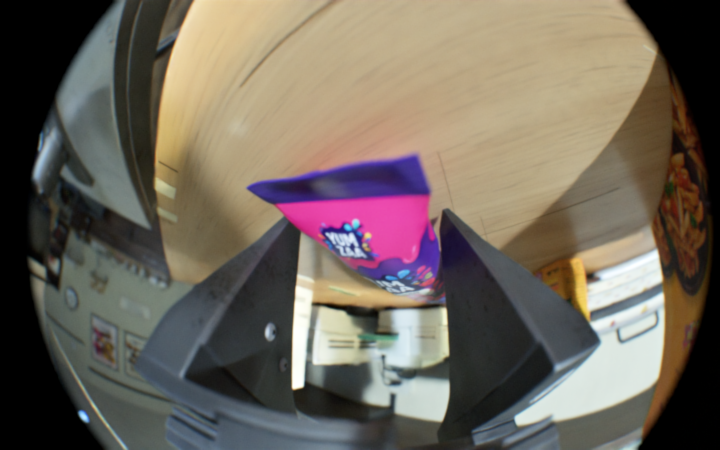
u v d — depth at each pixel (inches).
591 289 8.44
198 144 2.52
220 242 6.59
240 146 2.67
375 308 20.33
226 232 5.69
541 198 3.21
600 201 2.83
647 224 2.91
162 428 32.70
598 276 7.63
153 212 9.33
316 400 22.83
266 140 2.60
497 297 2.00
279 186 2.43
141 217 8.02
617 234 3.91
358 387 25.36
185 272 16.36
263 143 2.65
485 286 2.26
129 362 42.04
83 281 30.72
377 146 2.69
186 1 9.66
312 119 2.32
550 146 2.15
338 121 2.35
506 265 2.20
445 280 3.52
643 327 6.05
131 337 48.91
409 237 2.46
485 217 4.04
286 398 2.67
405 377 16.27
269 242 2.72
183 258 10.30
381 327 17.51
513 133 2.15
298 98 2.04
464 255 2.82
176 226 5.63
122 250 47.95
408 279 3.50
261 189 2.65
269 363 2.38
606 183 2.33
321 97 2.04
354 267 3.48
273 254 2.76
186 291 83.13
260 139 2.58
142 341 53.66
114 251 44.08
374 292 12.11
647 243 4.10
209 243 6.85
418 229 2.37
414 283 3.78
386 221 2.32
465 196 3.49
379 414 18.64
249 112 2.15
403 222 2.27
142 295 61.86
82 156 2.47
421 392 20.01
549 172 2.59
